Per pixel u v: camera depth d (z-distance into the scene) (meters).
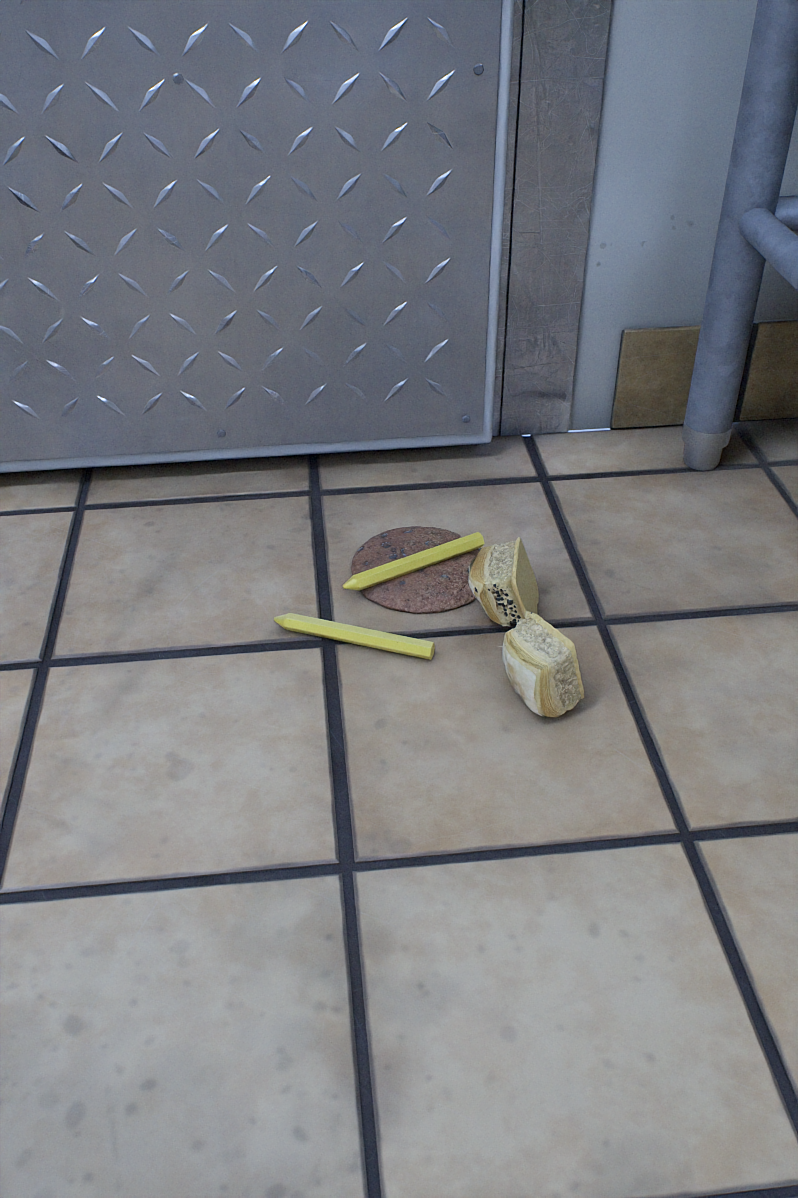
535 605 0.798
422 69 0.770
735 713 0.722
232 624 0.798
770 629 0.790
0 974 0.572
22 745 0.707
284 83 0.766
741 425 1.024
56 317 0.852
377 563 0.842
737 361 0.894
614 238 0.911
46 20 0.727
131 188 0.799
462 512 0.913
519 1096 0.518
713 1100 0.516
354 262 0.851
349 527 0.897
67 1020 0.551
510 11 0.756
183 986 0.566
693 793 0.667
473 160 0.813
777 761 0.688
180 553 0.869
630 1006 0.555
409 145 0.801
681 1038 0.541
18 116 0.761
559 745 0.700
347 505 0.923
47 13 0.724
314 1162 0.495
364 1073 0.531
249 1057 0.535
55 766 0.688
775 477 0.956
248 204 0.815
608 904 0.604
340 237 0.837
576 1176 0.489
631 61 0.827
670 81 0.839
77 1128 0.508
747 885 0.613
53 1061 0.534
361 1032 0.548
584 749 0.697
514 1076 0.526
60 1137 0.505
